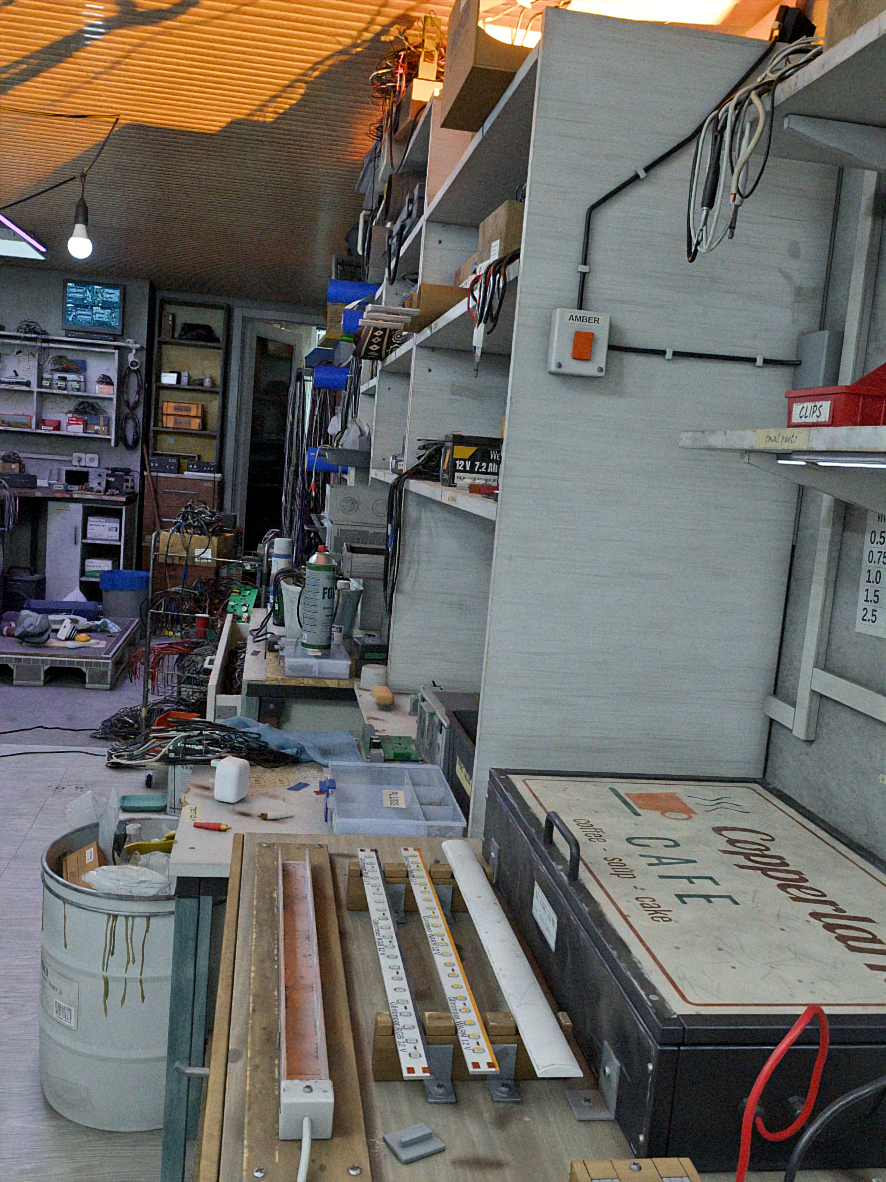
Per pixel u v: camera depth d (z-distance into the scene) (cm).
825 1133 62.5
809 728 129.9
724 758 140.5
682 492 134.5
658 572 135.5
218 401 776.5
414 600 231.5
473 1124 68.8
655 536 134.8
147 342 729.4
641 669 137.0
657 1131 64.7
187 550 374.5
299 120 335.4
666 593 136.1
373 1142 66.1
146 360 730.3
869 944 78.4
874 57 85.5
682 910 81.8
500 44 137.2
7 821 346.8
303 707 246.2
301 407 576.2
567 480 132.1
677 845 96.1
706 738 139.7
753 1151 65.9
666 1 150.4
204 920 191.9
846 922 82.1
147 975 193.1
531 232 127.3
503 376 227.6
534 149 126.0
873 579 119.7
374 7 245.0
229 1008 80.5
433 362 225.0
